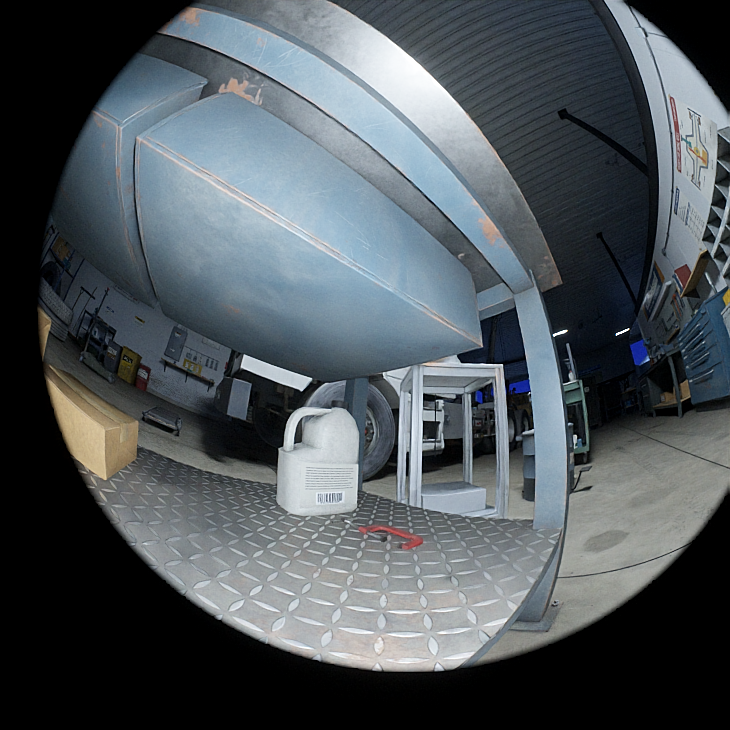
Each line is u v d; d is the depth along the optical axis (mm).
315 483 348
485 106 3287
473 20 1628
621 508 366
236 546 107
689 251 1202
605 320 10631
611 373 13073
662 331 2544
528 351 415
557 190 4723
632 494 418
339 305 306
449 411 2917
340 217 252
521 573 107
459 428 2942
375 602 79
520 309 466
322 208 235
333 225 239
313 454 381
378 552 199
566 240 6136
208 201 150
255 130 183
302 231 205
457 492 708
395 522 333
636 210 4467
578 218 5337
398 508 429
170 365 3154
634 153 2904
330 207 245
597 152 3483
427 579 129
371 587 107
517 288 469
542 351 394
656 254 2177
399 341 400
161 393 2721
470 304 438
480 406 4639
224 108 146
